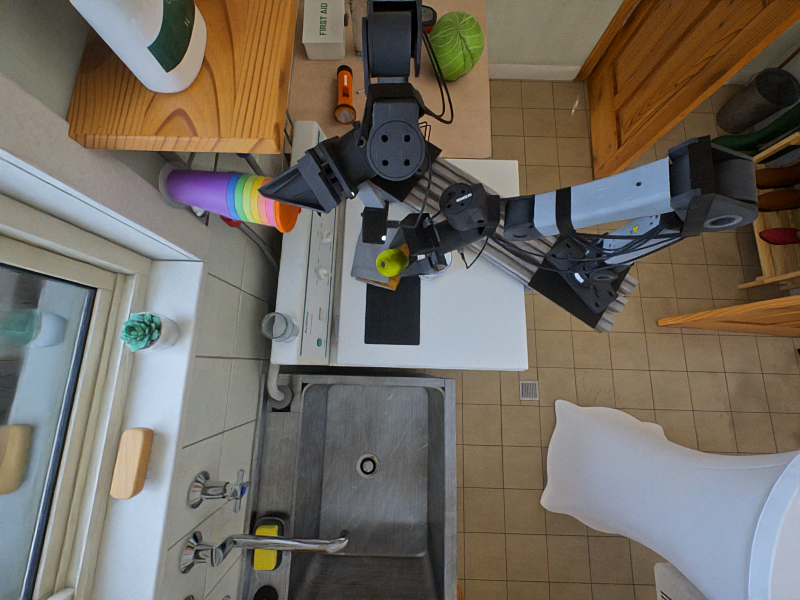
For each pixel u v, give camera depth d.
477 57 0.915
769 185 1.722
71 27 0.339
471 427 1.653
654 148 1.966
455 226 0.550
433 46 0.904
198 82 0.335
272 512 0.794
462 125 0.966
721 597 0.745
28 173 0.303
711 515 0.807
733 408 1.674
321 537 1.008
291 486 0.805
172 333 0.497
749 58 1.093
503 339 0.812
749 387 1.694
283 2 0.355
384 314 0.821
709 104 2.027
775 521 0.586
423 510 1.024
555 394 1.686
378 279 0.821
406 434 1.067
